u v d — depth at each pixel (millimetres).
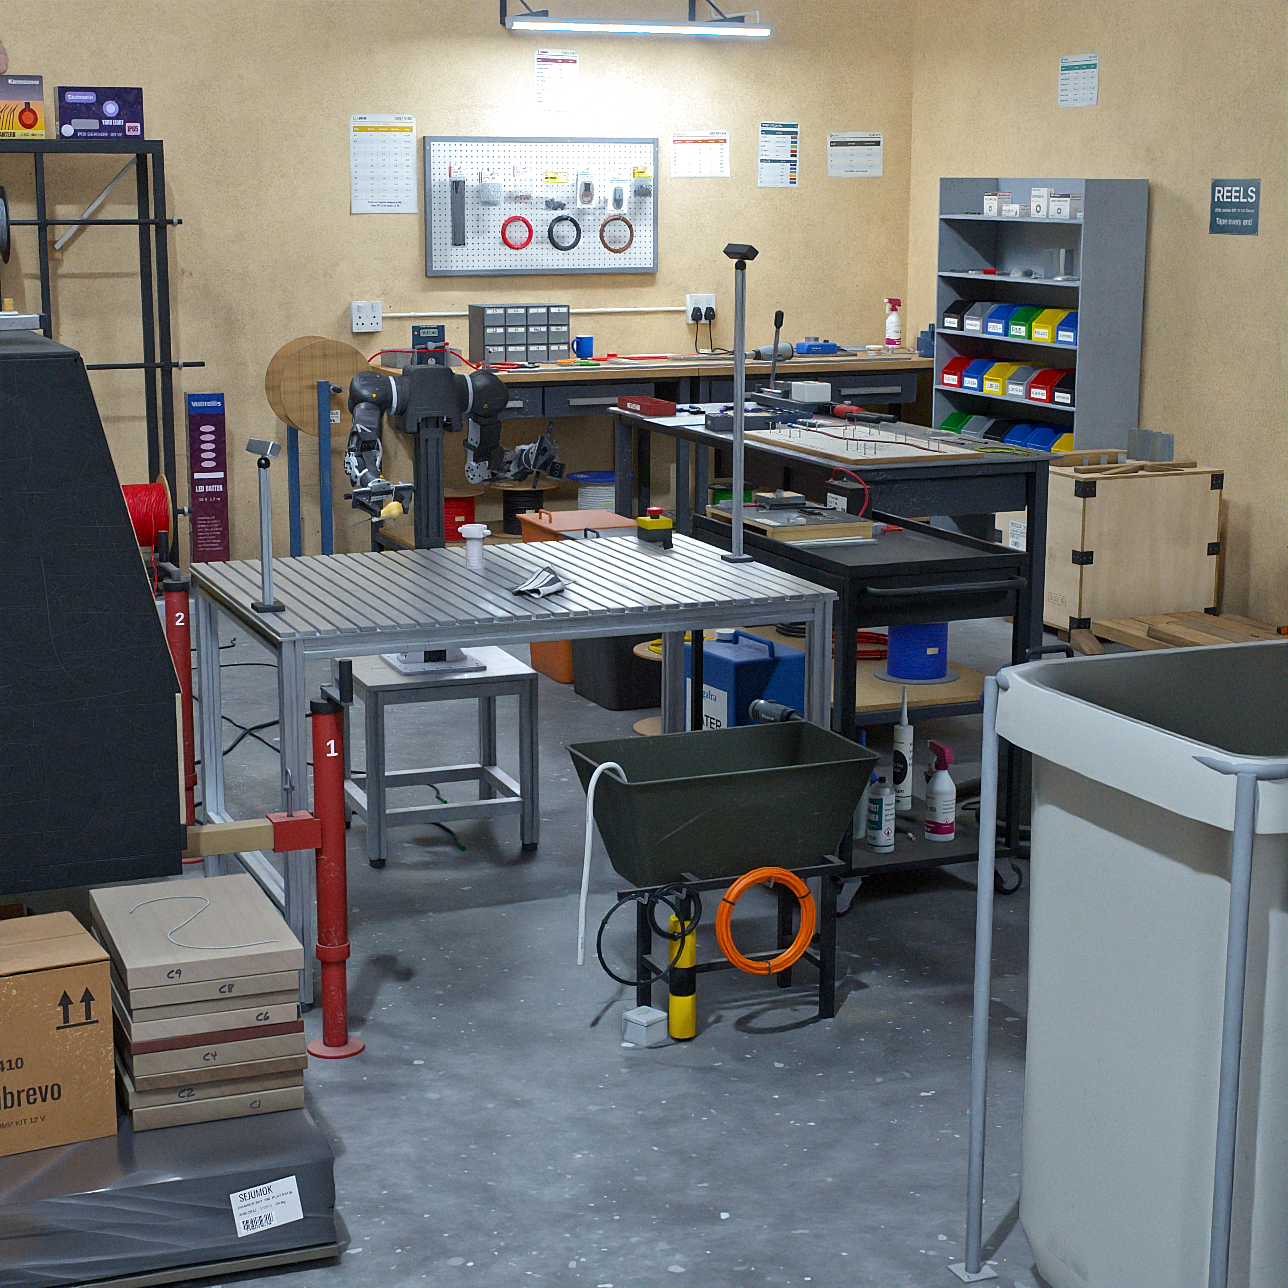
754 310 10818
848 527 5784
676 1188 4021
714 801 4576
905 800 5920
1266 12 8516
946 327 10191
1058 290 9851
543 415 10505
